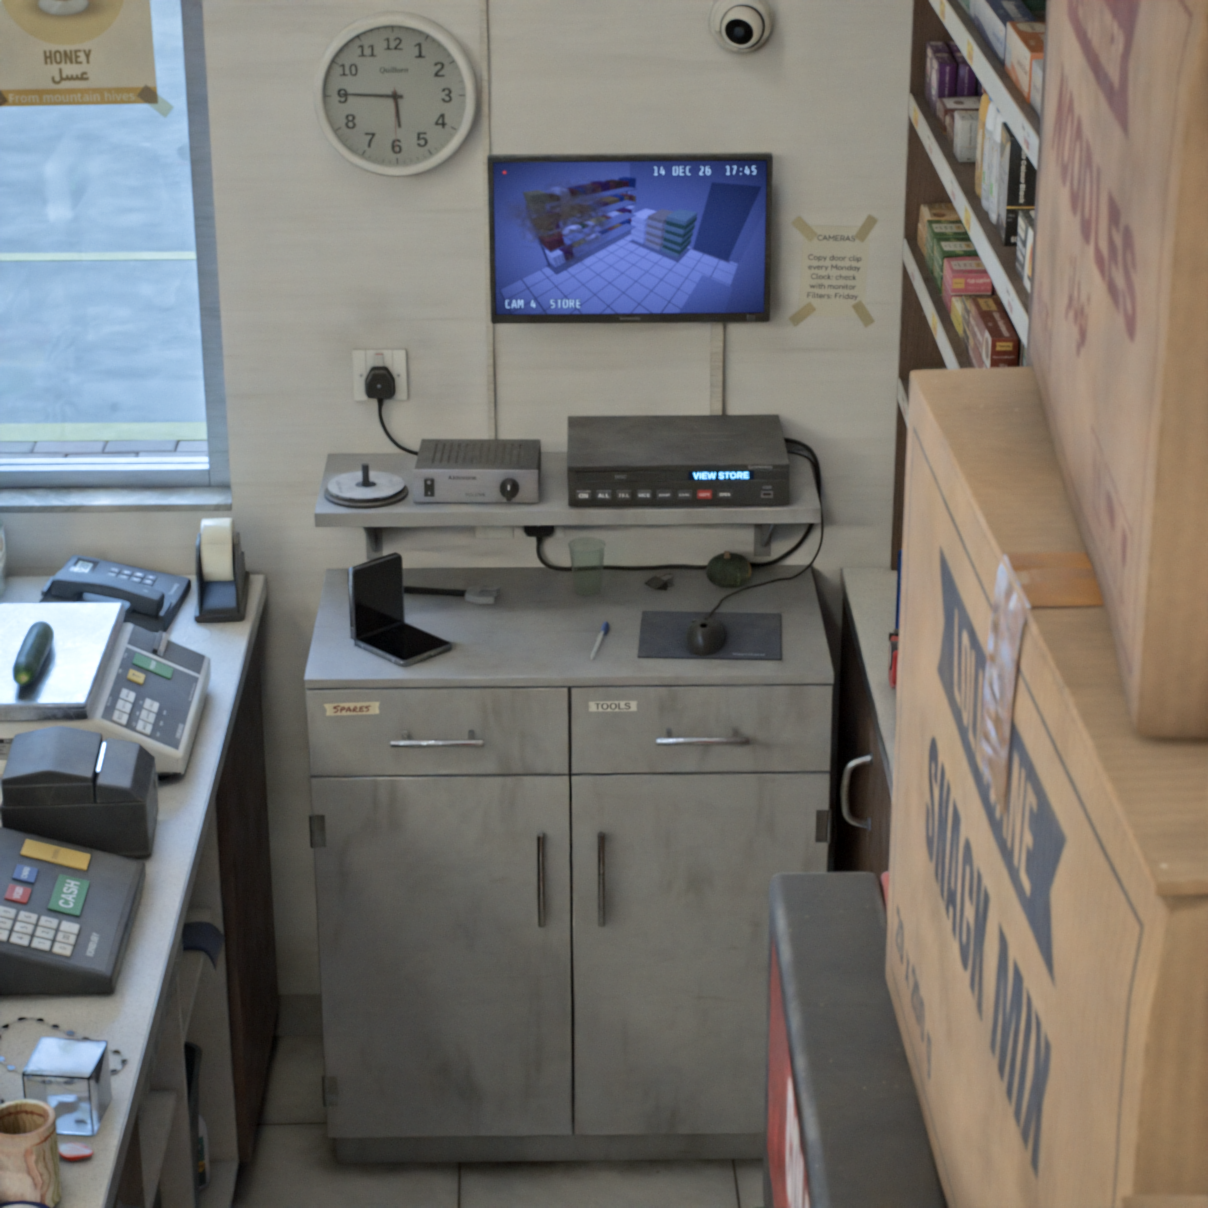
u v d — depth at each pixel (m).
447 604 4.496
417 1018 4.465
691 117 4.359
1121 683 0.888
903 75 4.338
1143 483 0.832
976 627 1.028
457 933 4.405
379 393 4.490
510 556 4.642
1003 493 1.045
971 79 4.134
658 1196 4.540
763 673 4.245
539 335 4.494
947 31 4.275
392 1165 4.622
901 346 4.470
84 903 3.497
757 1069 4.511
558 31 4.304
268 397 4.528
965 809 1.055
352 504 4.334
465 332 4.490
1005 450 1.089
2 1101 3.136
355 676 4.240
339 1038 4.477
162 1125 3.786
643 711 4.260
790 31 4.309
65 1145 3.072
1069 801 0.876
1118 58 0.889
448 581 4.585
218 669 4.265
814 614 4.454
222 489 4.659
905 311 4.447
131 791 3.654
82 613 4.130
